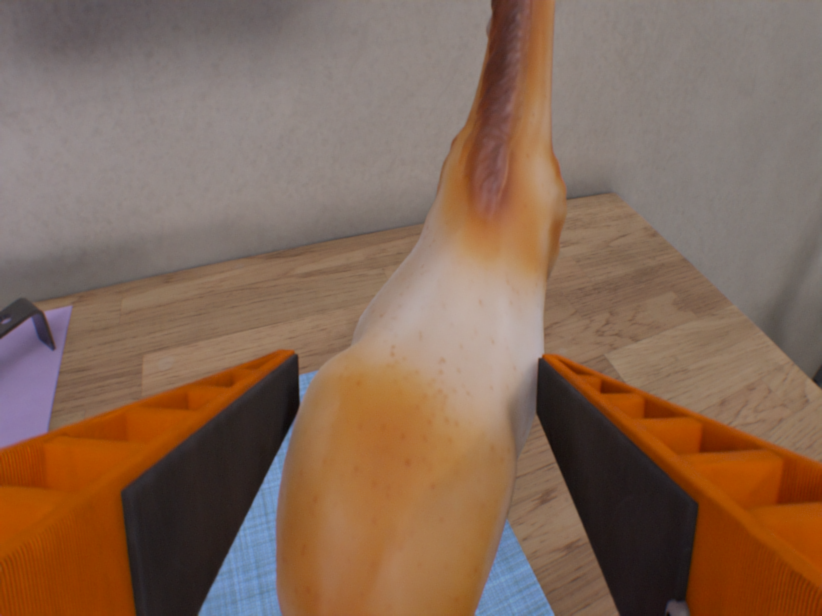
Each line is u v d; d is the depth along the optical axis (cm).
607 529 7.0
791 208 96.0
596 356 46.0
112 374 39.6
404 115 53.2
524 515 34.2
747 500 5.4
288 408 11.1
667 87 66.3
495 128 12.4
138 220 46.5
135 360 41.0
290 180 51.3
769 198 90.3
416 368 10.4
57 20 36.4
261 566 30.0
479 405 10.3
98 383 38.8
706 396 43.2
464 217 12.5
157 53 40.8
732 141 77.6
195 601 6.2
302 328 45.6
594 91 61.6
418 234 58.0
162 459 5.6
